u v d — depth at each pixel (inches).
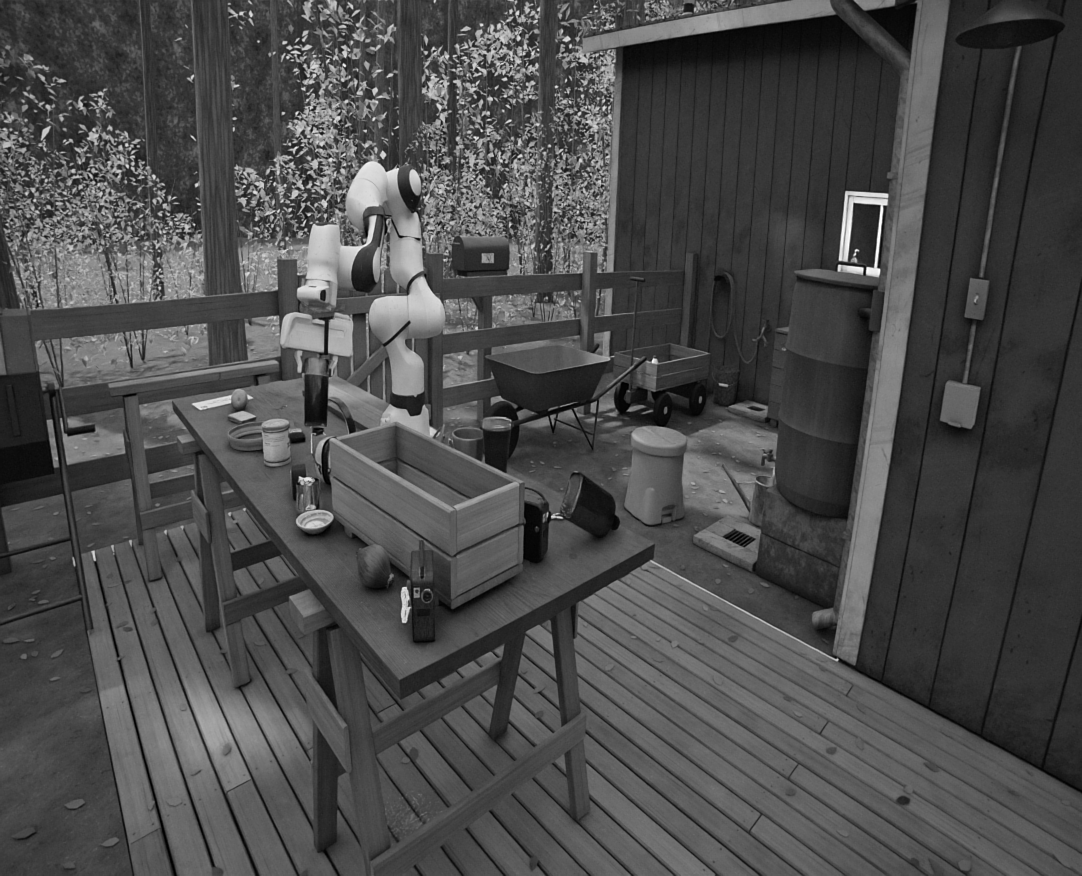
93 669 91.26
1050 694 78.70
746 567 129.29
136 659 91.35
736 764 81.34
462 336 184.53
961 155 78.97
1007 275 76.82
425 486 61.69
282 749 78.79
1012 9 62.54
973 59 76.36
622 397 225.68
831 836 70.79
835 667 100.40
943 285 82.97
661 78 260.14
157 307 123.94
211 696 86.03
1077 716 76.77
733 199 243.08
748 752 83.63
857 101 201.36
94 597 104.89
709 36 240.06
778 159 226.33
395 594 50.83
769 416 224.33
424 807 72.91
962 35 69.13
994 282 78.07
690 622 111.95
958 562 85.93
